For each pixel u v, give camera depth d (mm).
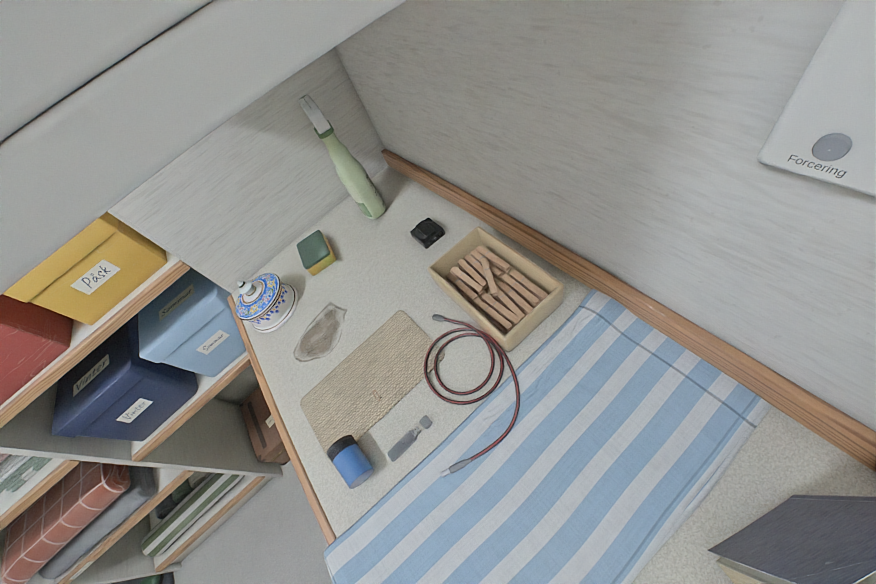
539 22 265
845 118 145
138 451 868
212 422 1260
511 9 275
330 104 662
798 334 273
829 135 153
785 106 163
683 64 206
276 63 83
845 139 148
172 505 1278
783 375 318
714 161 235
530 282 492
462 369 481
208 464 1083
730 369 355
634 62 230
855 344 238
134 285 673
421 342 522
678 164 259
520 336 456
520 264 509
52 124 64
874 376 242
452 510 383
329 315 617
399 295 591
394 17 406
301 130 656
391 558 374
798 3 148
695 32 189
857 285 211
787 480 303
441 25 354
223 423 1313
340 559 385
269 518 1305
